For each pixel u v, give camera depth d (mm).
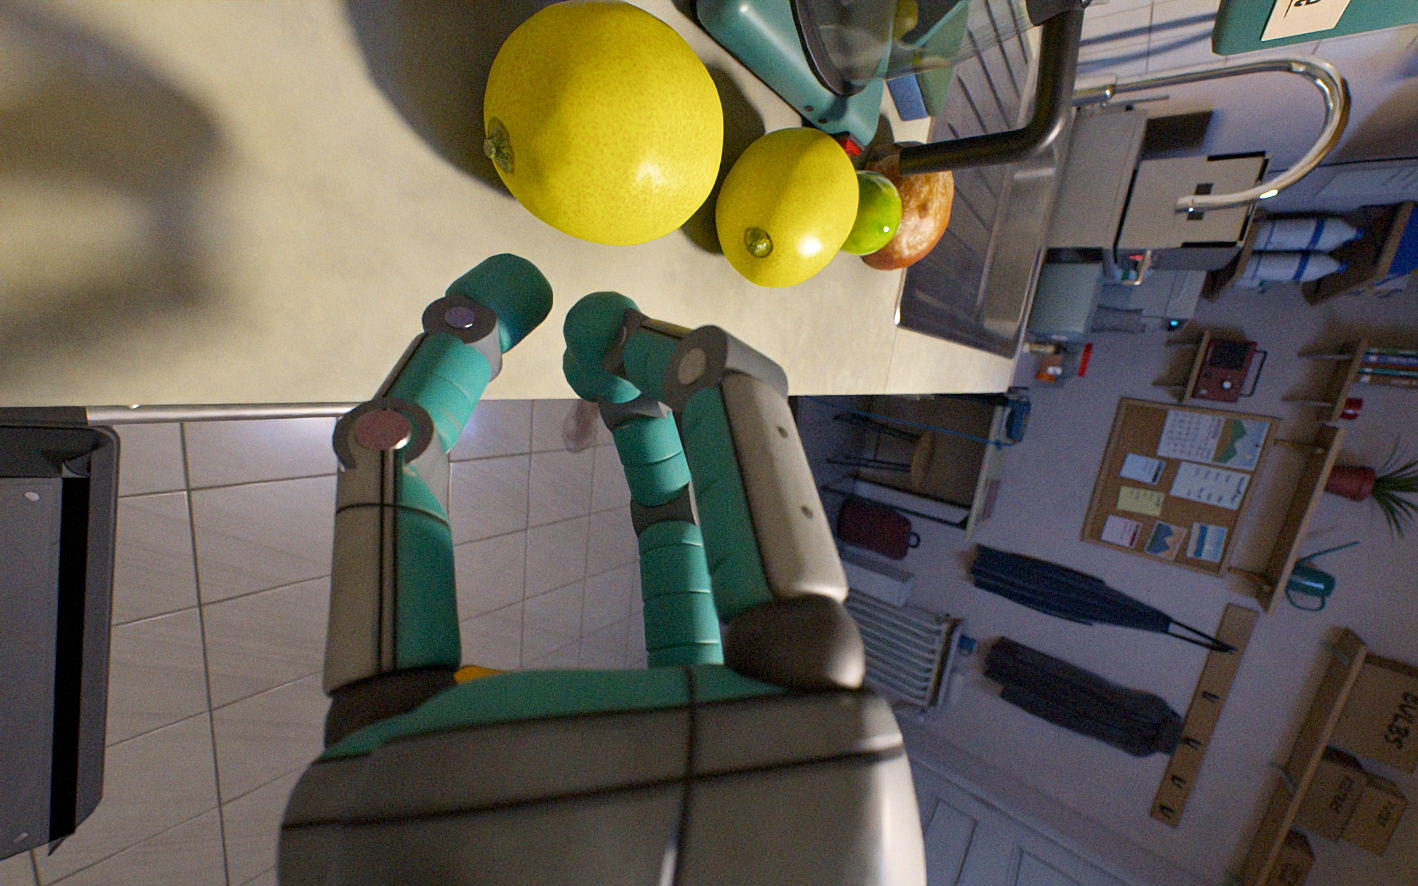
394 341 180
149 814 861
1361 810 1845
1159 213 1064
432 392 107
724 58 271
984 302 824
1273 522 2023
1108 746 2429
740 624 68
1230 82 962
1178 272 1673
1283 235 1526
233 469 845
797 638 63
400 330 181
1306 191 1395
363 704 76
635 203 173
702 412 86
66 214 121
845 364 475
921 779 2621
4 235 115
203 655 870
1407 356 1716
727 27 233
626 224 181
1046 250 1181
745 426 81
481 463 1182
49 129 116
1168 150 1258
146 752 840
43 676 563
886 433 2499
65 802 599
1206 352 2023
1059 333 1171
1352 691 1830
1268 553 2040
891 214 341
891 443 2944
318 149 153
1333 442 1779
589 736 52
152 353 136
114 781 818
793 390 410
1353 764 1879
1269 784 2098
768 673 63
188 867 921
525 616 1381
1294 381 1955
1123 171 1058
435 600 88
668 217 190
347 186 160
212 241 140
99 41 119
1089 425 2362
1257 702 2098
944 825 2381
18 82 112
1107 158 1072
